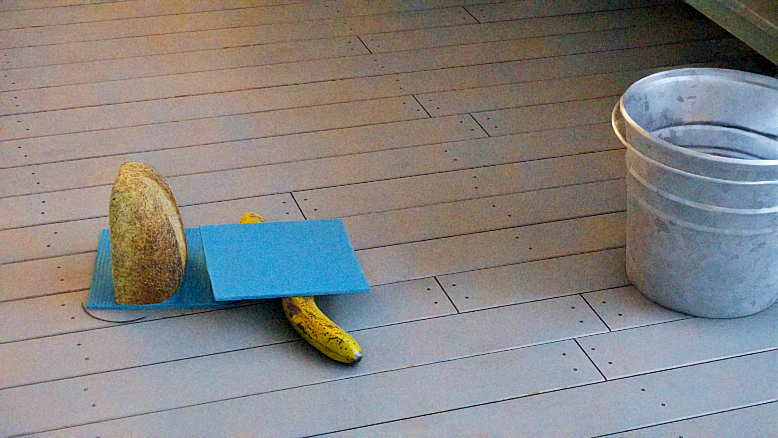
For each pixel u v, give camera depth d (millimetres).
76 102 2205
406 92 2282
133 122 2150
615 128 1686
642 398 1571
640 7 2667
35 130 2114
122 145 2079
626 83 2344
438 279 1778
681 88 1802
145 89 2257
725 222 1632
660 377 1607
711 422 1536
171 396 1545
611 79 2357
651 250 1711
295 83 2299
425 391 1568
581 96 2291
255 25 2520
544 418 1532
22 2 2578
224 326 1668
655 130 1808
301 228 1799
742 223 1632
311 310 1634
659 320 1712
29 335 1638
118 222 1636
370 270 1792
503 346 1652
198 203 1933
